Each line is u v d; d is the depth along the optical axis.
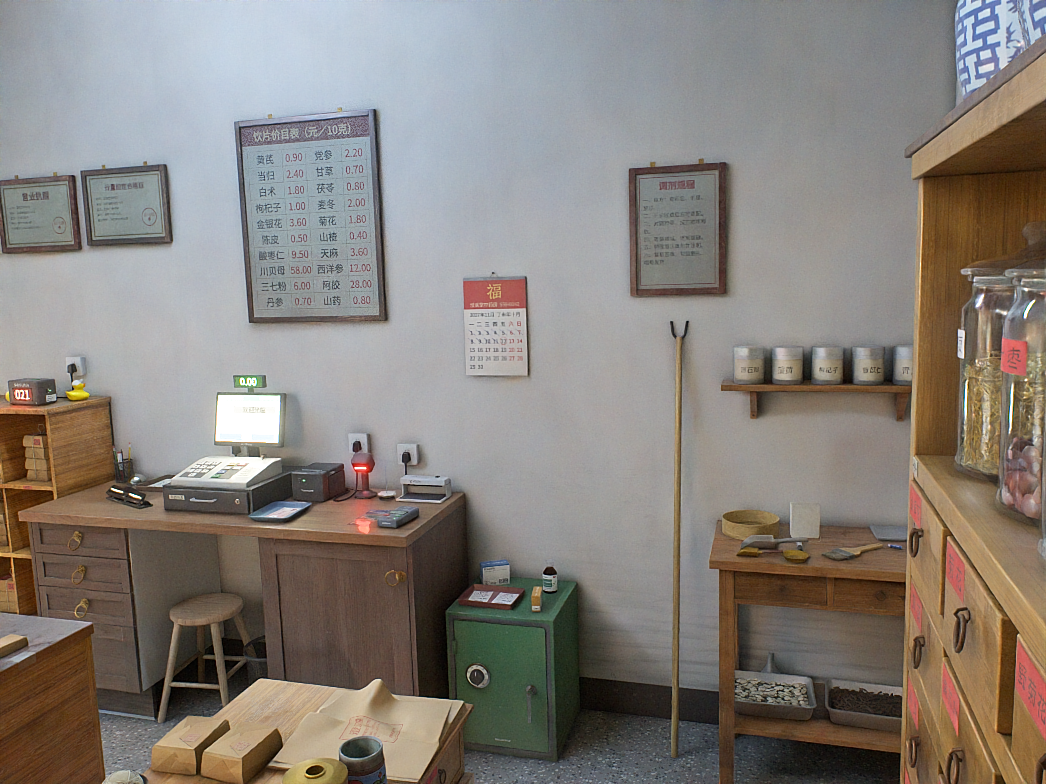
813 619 3.186
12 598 3.944
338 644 3.147
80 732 2.074
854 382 2.932
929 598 0.808
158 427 3.920
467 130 3.309
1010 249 0.848
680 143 3.088
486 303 3.374
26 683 1.921
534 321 3.337
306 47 3.454
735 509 3.213
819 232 2.995
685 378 3.199
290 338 3.658
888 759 3.079
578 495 3.383
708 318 3.145
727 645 2.846
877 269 2.958
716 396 3.175
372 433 3.608
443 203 3.378
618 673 3.438
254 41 3.516
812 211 2.992
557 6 3.147
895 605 2.677
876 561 2.728
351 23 3.385
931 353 0.881
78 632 2.063
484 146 3.298
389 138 3.405
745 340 3.118
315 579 3.137
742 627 3.267
